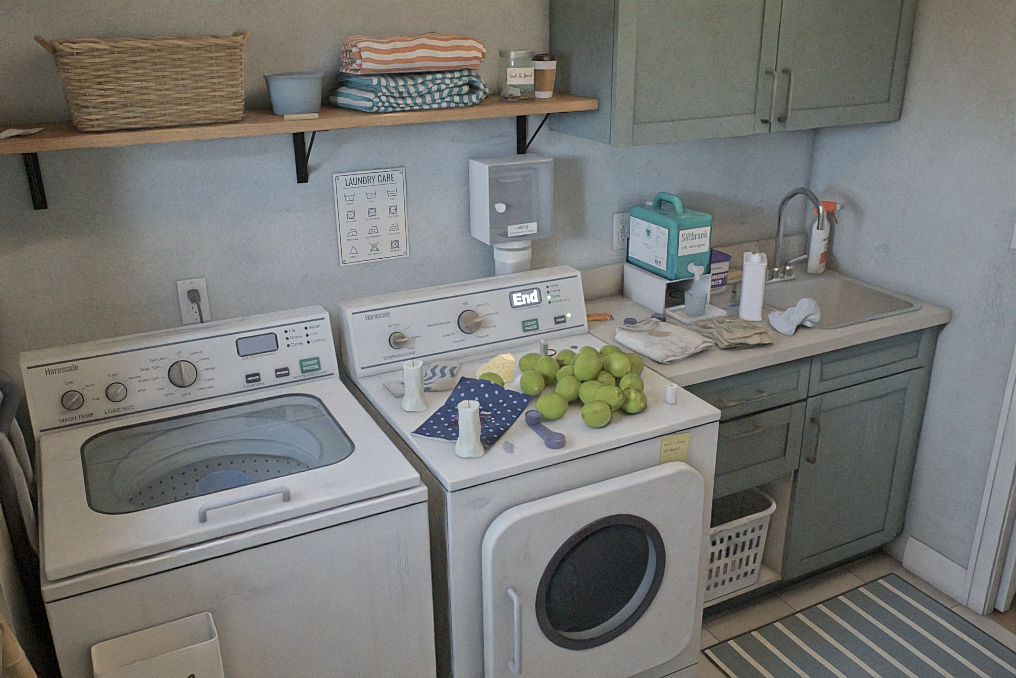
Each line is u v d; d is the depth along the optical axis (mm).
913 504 2928
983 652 2595
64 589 1469
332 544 1684
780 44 2410
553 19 2423
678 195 2843
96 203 2074
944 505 2818
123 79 1792
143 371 2018
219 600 1612
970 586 2765
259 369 2129
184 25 2039
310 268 2362
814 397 2536
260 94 2163
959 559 2803
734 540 2591
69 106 1857
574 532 1895
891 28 2584
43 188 2006
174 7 2018
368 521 1704
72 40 1911
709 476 2102
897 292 2827
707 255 2642
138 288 2178
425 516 1762
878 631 2686
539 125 2406
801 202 3098
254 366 2124
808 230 3131
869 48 2570
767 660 2574
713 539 2544
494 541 1804
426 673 1895
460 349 2352
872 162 2836
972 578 2754
